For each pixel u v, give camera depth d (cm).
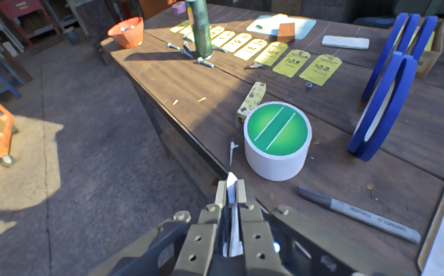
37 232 128.4
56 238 122.8
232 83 46.4
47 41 496.7
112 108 214.0
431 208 21.8
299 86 40.7
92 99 237.4
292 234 7.7
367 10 180.8
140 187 135.9
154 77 56.7
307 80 41.5
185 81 51.5
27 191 155.4
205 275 5.3
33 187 157.1
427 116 29.8
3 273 114.6
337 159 28.0
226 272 6.1
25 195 153.0
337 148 29.2
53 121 221.0
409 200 22.7
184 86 49.9
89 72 298.1
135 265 6.9
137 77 58.9
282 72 45.1
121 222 121.1
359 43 45.6
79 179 152.7
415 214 21.7
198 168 109.4
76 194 143.3
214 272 6.1
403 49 25.4
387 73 20.2
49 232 126.6
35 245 122.5
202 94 45.9
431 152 26.0
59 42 463.1
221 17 80.8
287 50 51.7
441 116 29.3
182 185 130.1
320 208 24.1
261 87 39.6
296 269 8.1
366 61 41.8
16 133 218.5
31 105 261.1
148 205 125.2
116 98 227.1
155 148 158.7
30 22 491.5
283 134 26.7
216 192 13.1
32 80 325.5
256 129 28.3
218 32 69.9
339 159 27.9
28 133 214.5
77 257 112.1
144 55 69.7
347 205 22.6
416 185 23.6
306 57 47.2
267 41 58.2
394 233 20.3
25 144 201.1
